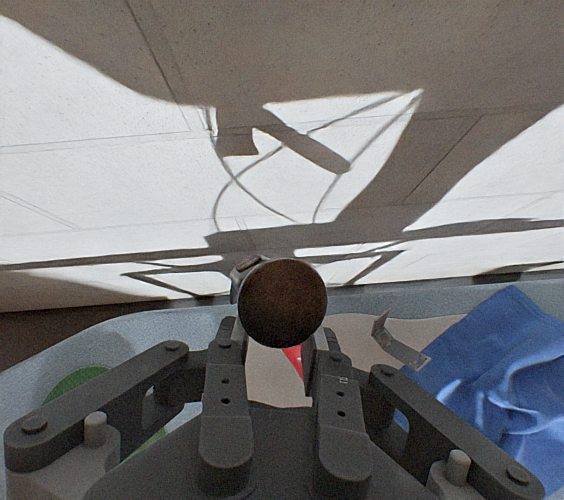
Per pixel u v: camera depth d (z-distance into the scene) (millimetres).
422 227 585
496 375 497
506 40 190
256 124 251
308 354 154
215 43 177
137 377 109
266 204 417
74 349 560
